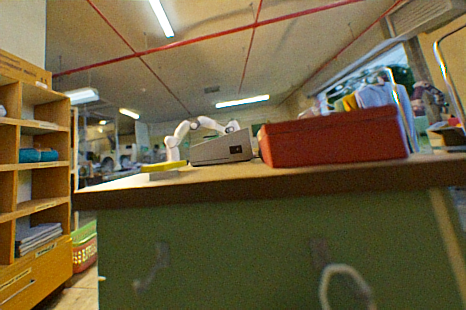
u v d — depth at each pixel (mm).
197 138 8713
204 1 2221
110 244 265
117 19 2338
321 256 198
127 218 264
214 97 6120
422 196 194
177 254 242
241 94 6145
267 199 208
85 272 1337
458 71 2258
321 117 237
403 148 203
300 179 203
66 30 2420
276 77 4986
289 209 220
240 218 231
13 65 1069
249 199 211
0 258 909
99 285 262
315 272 206
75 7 2092
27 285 910
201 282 231
